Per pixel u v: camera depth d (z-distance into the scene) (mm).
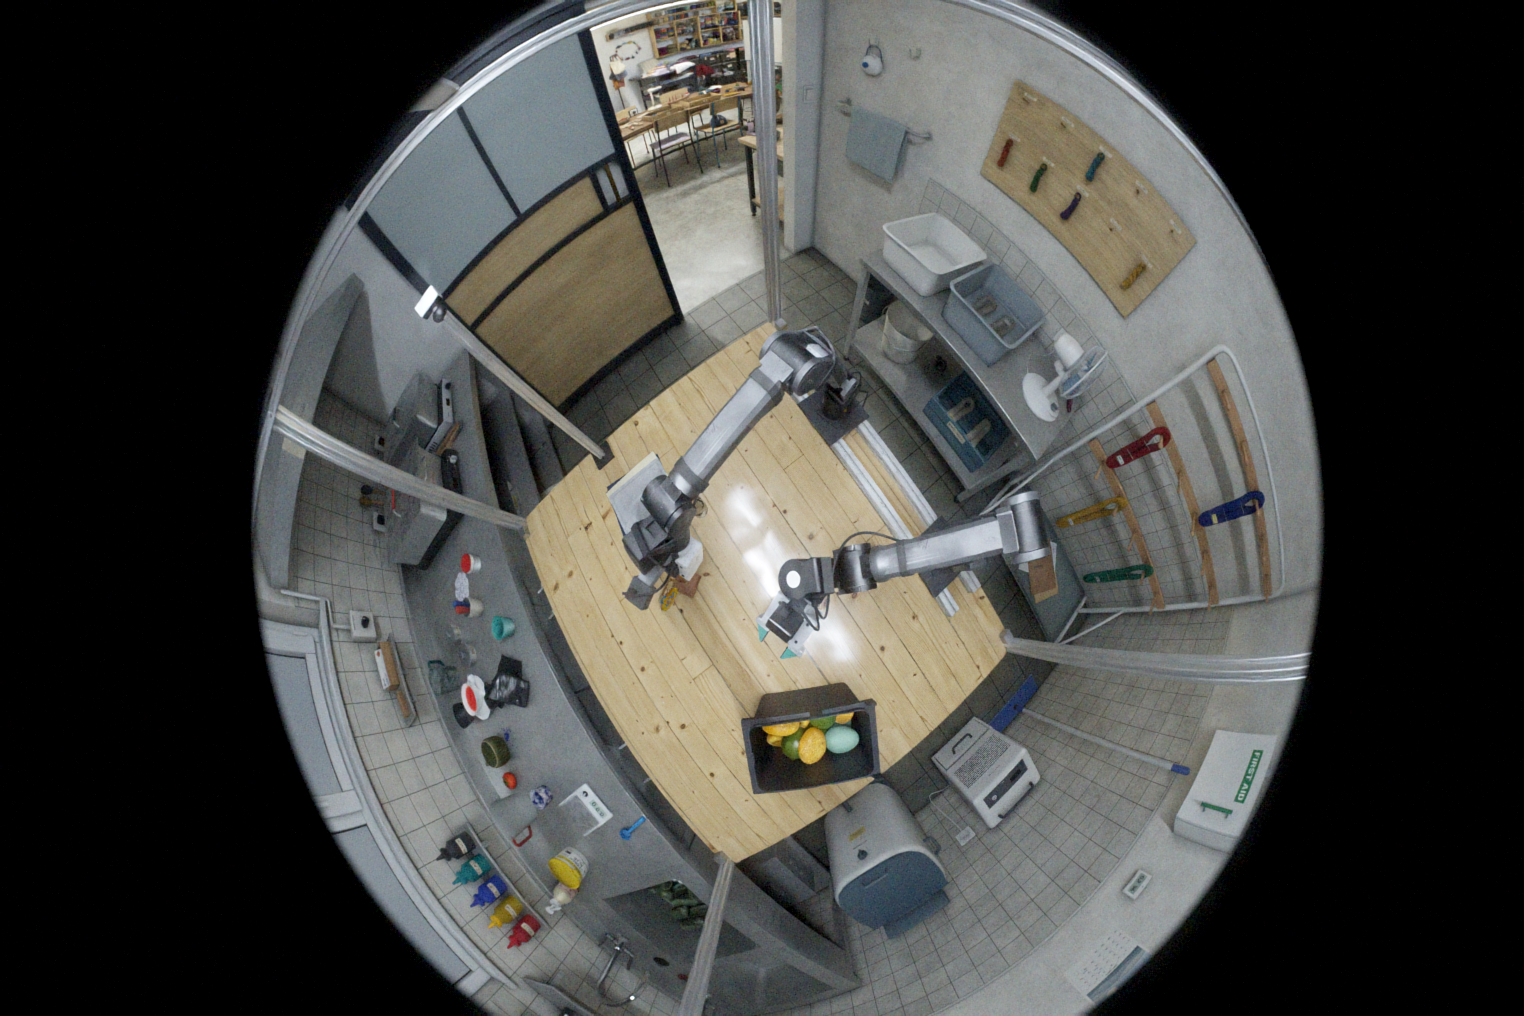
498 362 413
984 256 1022
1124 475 1028
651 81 2381
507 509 1237
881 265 1185
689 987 230
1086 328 863
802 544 833
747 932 614
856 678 778
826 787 728
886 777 1517
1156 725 623
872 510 847
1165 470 775
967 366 1106
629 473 863
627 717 757
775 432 882
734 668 783
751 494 854
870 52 520
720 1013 436
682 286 2044
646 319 1780
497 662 765
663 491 470
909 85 604
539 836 655
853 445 876
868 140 976
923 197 1111
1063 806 782
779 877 1114
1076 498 1410
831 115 1023
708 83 2967
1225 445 404
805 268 2061
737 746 749
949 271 992
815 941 707
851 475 858
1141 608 1006
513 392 1422
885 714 761
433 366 886
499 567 816
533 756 716
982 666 775
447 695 716
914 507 836
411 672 592
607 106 532
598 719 852
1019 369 1103
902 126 792
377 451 693
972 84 418
